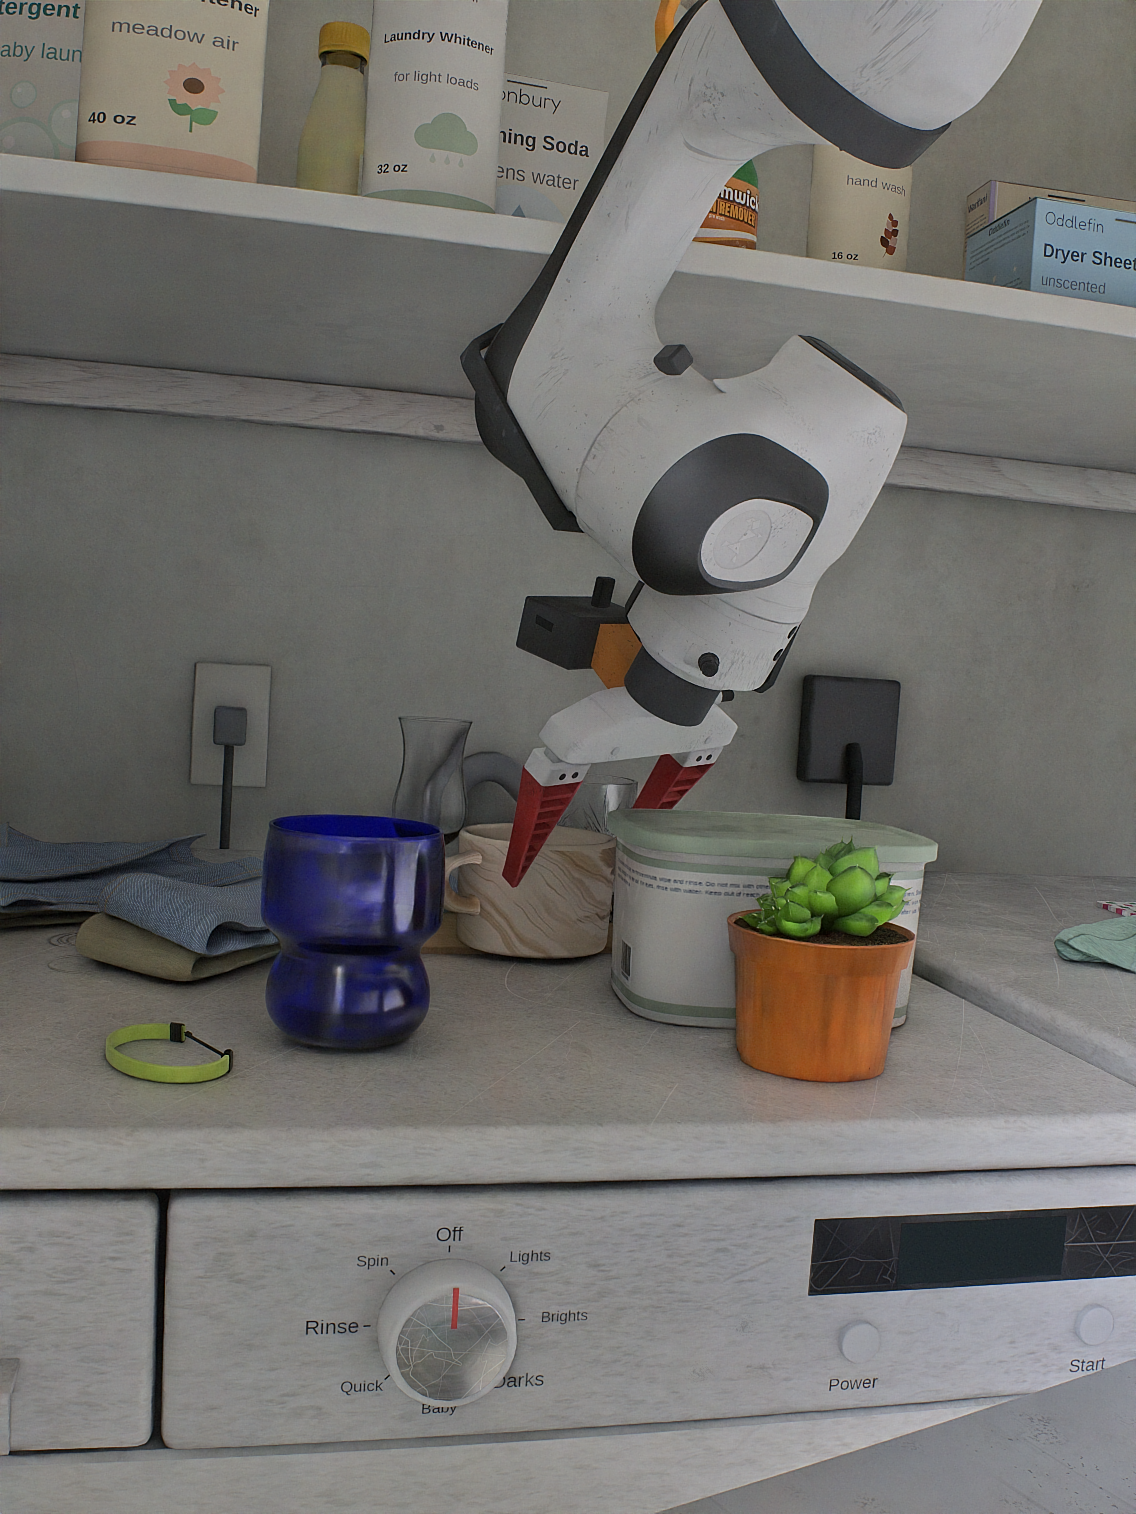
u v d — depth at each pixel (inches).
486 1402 21.58
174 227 31.78
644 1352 22.10
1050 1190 23.55
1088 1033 30.21
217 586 50.94
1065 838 59.69
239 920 29.14
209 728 51.06
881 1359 23.09
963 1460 18.90
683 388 25.39
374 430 50.97
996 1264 23.38
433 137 35.03
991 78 21.38
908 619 57.17
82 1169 20.01
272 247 33.03
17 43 39.66
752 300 35.13
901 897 25.68
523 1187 21.83
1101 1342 23.87
